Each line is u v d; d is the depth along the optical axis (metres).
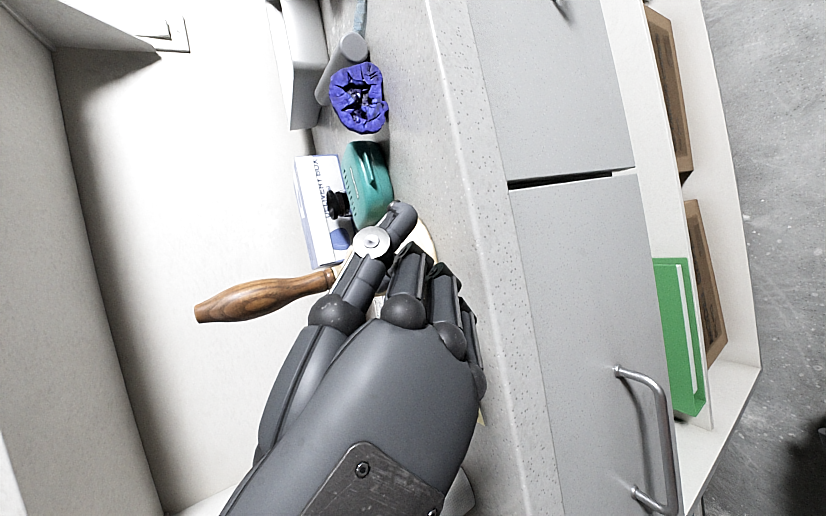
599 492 0.213
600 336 0.224
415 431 0.064
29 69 0.330
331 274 0.194
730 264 0.568
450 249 0.181
